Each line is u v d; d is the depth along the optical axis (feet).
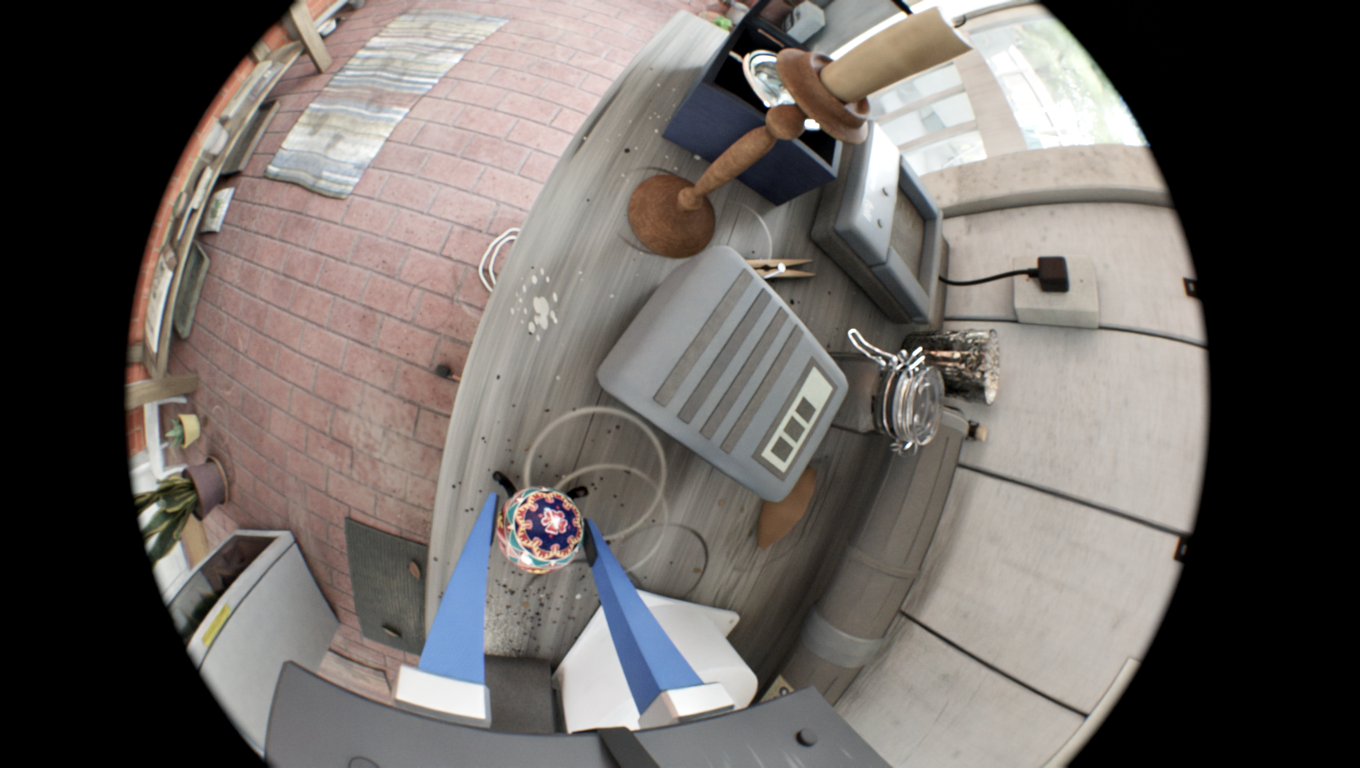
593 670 0.577
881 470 0.760
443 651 0.174
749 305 0.436
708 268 0.415
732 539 0.804
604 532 0.677
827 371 0.505
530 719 0.492
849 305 0.851
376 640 2.465
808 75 0.196
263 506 1.778
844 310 0.845
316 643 1.559
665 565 0.743
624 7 2.475
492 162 2.513
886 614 0.616
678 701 0.218
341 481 2.324
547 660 0.661
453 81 2.067
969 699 0.446
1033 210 0.648
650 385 0.401
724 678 0.547
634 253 0.622
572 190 0.559
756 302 0.436
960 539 0.808
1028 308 0.658
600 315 0.617
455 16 1.651
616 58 2.677
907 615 0.885
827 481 0.906
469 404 0.549
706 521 0.766
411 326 2.504
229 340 1.387
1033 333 0.700
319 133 1.447
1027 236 0.702
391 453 2.552
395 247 2.306
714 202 0.666
